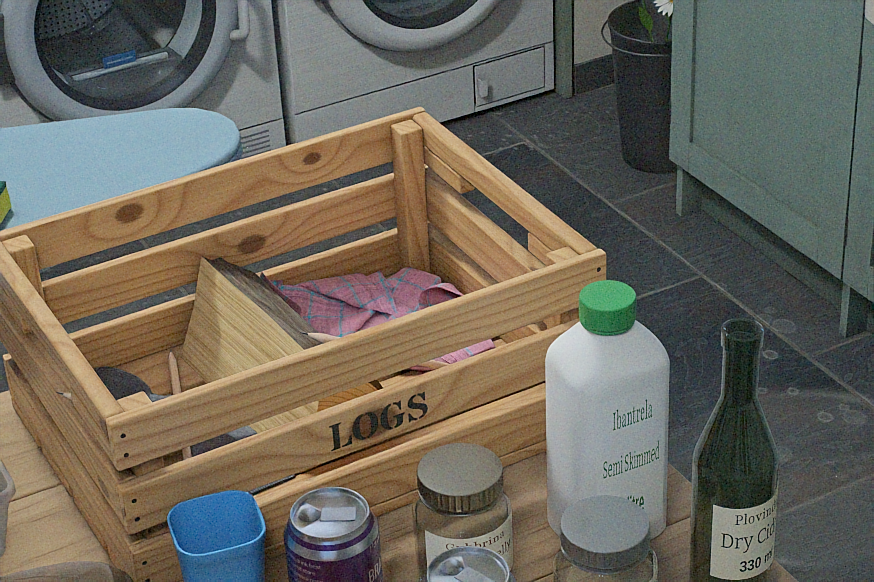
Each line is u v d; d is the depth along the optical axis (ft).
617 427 4.422
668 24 11.391
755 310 10.705
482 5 12.228
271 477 4.560
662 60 11.546
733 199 10.903
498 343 5.367
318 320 5.394
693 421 9.855
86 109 11.186
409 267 5.583
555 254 4.800
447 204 5.425
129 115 6.619
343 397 4.876
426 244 5.620
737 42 10.434
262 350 5.036
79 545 4.762
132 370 5.336
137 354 5.372
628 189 11.924
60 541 4.779
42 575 4.339
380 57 12.205
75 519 4.850
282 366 4.418
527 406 4.885
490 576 4.040
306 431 4.547
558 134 12.584
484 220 5.305
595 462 4.461
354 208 5.516
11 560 4.725
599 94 13.051
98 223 5.107
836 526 9.097
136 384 5.262
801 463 9.521
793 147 10.258
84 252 5.128
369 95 12.309
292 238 5.454
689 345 10.440
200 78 11.452
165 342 5.401
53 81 11.011
